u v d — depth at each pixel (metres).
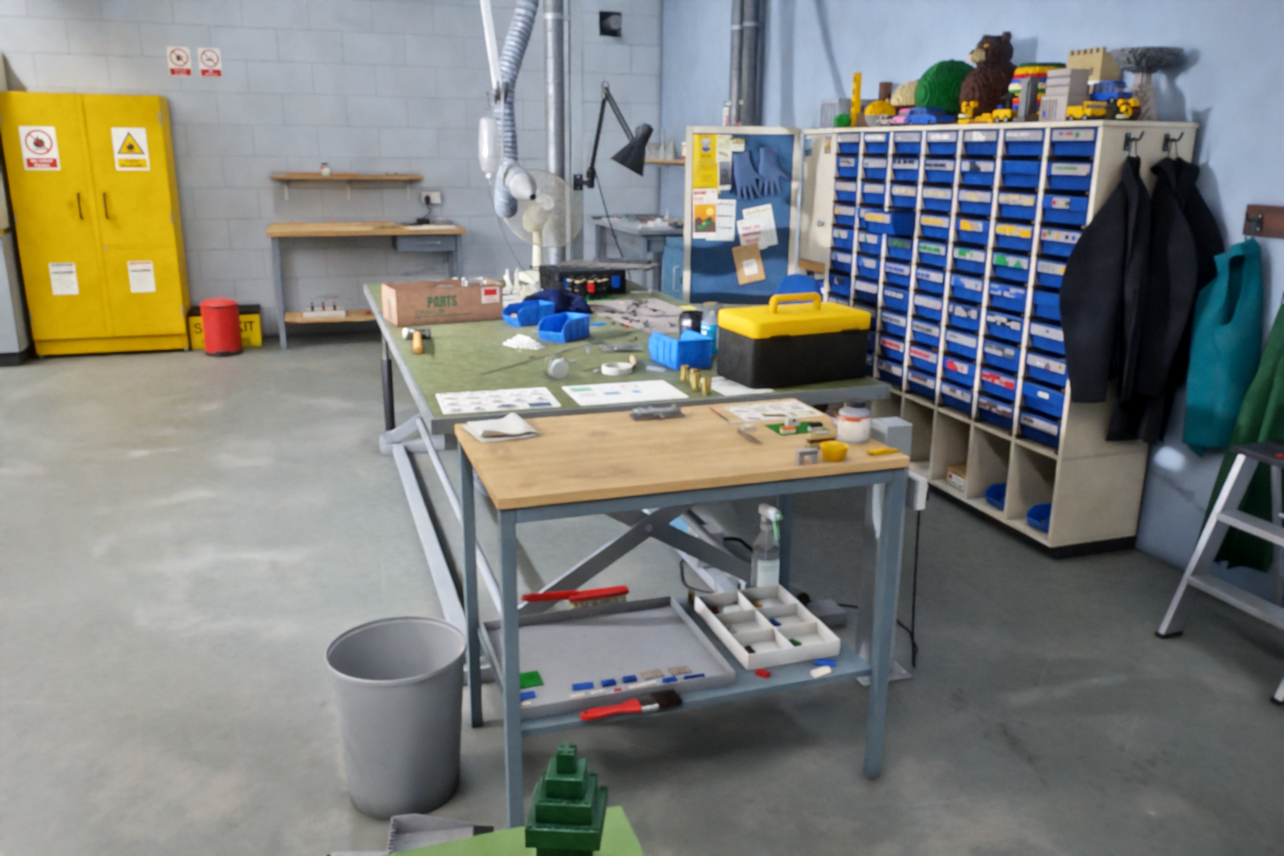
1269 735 2.564
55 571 3.462
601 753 2.456
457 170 7.875
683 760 2.432
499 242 8.126
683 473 2.035
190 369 6.585
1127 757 2.464
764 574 2.670
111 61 6.934
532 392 2.692
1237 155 3.244
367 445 4.959
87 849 2.102
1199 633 3.107
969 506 4.130
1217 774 2.400
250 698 2.682
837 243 4.954
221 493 4.254
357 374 6.495
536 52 7.843
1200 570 3.051
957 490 4.182
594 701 2.134
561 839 0.835
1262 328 3.206
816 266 5.118
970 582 3.457
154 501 4.150
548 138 5.014
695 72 7.519
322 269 7.734
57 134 6.515
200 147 7.248
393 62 7.524
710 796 2.297
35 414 5.455
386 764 2.153
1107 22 3.715
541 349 3.268
